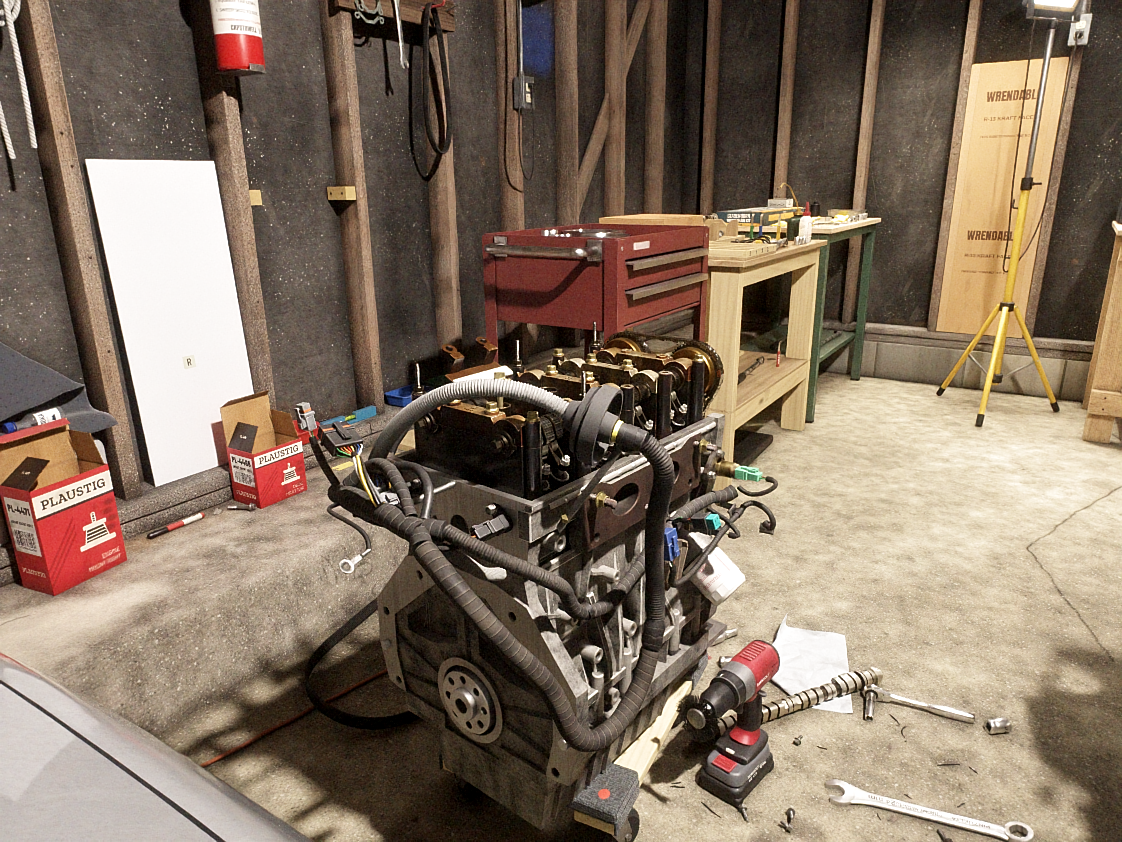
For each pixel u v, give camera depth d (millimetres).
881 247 3841
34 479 1515
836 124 3808
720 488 2468
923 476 2639
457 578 790
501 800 1089
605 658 1039
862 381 3875
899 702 1492
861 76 3692
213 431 2031
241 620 1599
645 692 945
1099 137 3264
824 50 3751
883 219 3802
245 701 1532
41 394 1644
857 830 1212
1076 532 2213
